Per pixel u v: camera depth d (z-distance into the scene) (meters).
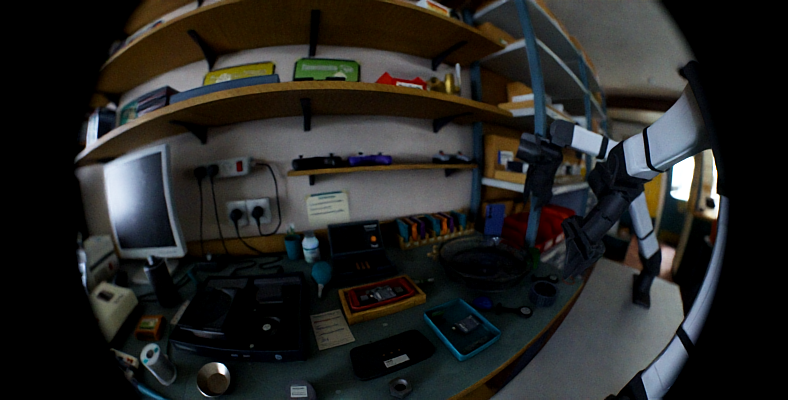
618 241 1.878
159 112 0.187
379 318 0.368
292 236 0.598
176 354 0.122
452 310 0.383
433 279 0.489
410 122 0.755
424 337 0.307
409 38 0.556
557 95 0.966
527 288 0.422
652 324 0.131
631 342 0.140
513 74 0.839
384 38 0.554
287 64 0.521
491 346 0.274
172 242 0.330
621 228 1.667
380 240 0.638
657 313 0.143
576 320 0.285
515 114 0.670
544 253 0.768
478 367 0.234
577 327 0.264
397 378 0.216
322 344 0.284
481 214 0.955
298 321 0.321
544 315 0.316
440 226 0.768
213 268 0.426
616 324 0.211
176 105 0.211
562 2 0.552
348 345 0.292
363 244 0.615
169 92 0.208
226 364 0.173
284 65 0.517
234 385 0.141
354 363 0.246
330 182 0.680
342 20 0.421
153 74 0.224
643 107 1.075
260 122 0.533
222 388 0.122
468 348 0.272
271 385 0.173
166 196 0.308
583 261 0.252
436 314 0.344
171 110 0.207
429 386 0.211
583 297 0.347
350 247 0.599
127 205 0.206
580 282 0.386
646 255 0.238
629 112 1.705
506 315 0.346
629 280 0.321
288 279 0.431
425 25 0.469
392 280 0.463
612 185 0.203
